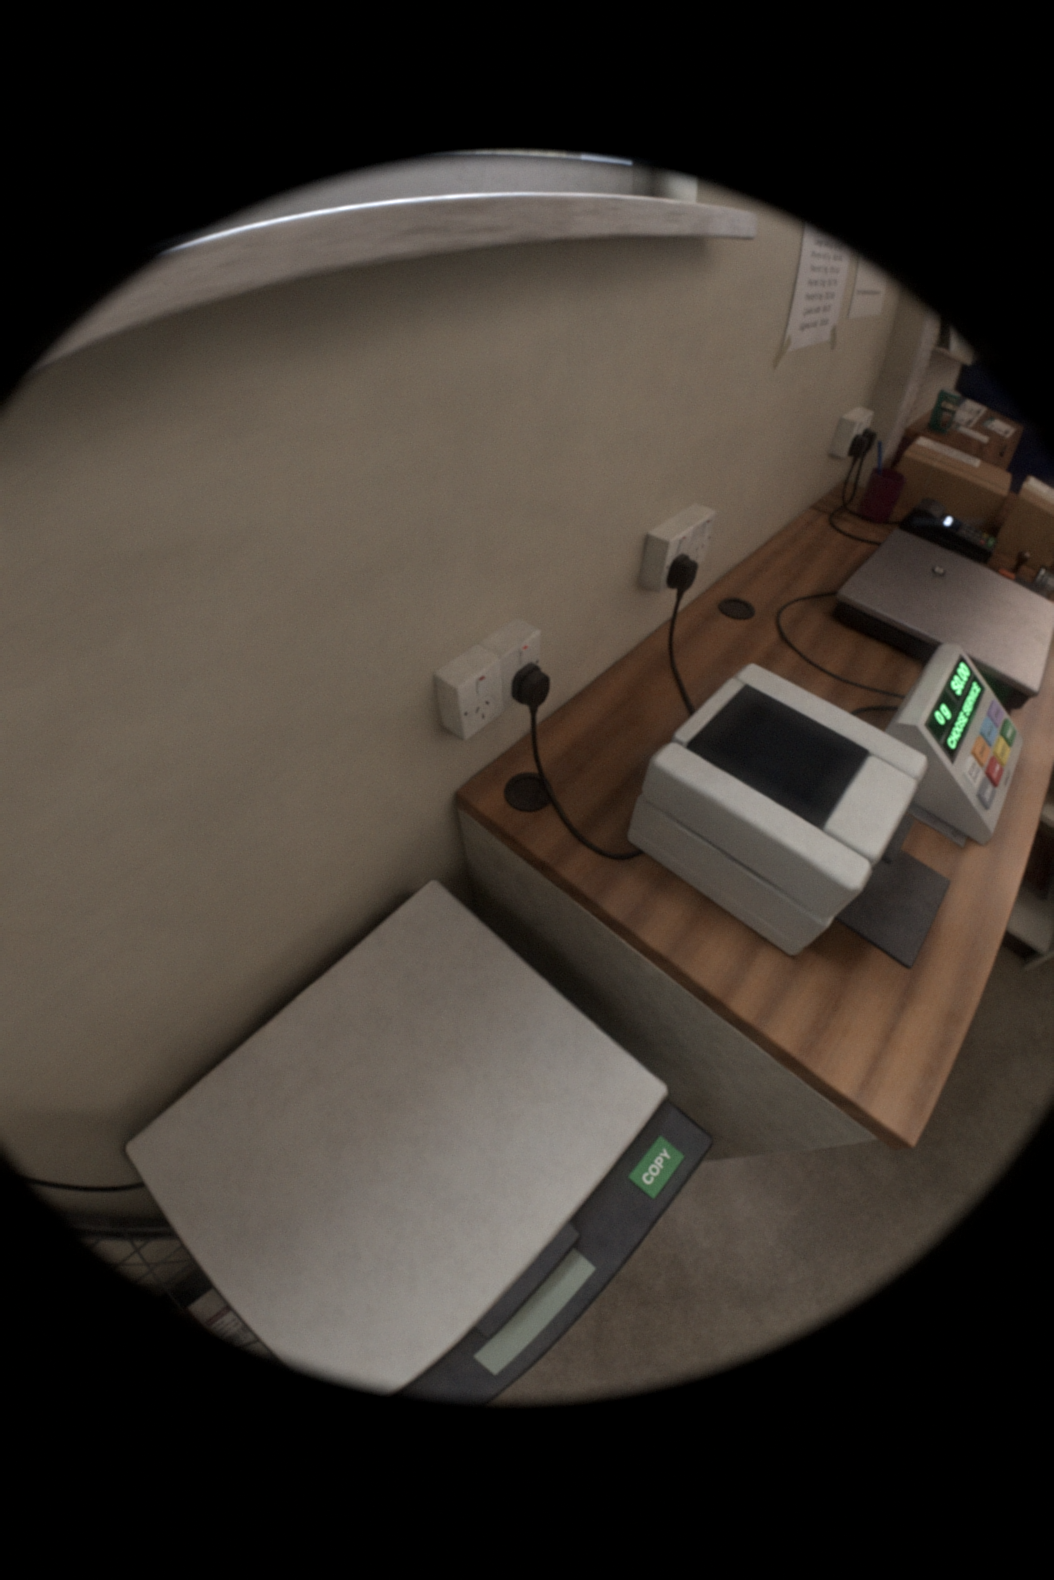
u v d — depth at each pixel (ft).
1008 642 2.401
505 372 1.240
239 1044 2.022
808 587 2.977
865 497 3.410
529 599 1.839
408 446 1.176
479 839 2.293
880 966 1.683
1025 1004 4.272
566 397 1.431
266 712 1.301
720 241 1.462
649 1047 2.398
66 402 0.677
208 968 1.648
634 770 2.201
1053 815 3.644
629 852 1.972
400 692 1.620
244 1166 1.513
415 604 1.468
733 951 1.739
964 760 1.922
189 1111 1.604
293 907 1.812
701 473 2.228
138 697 1.039
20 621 0.803
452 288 1.016
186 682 1.103
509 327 1.170
